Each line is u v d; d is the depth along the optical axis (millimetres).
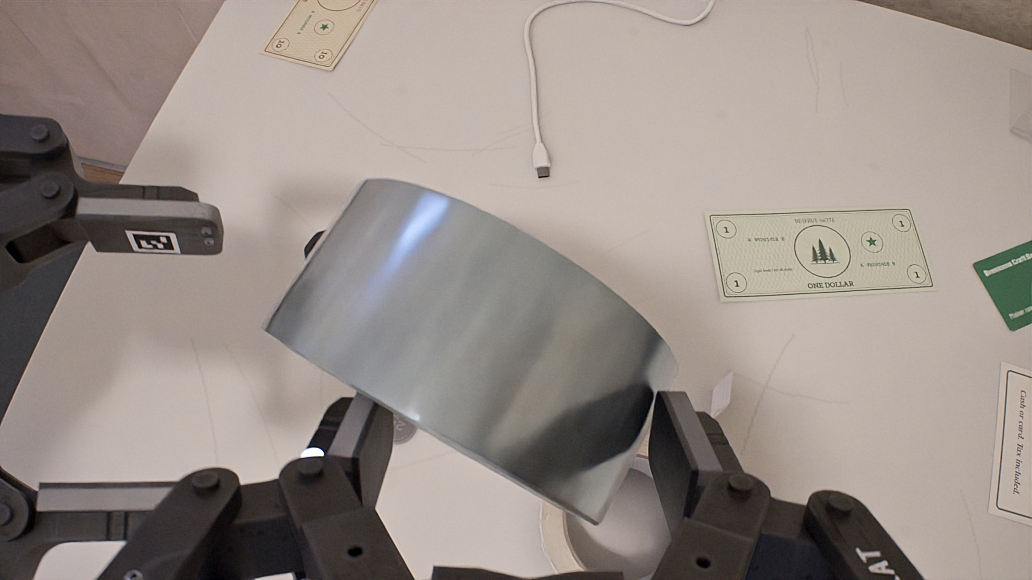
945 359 405
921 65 497
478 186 450
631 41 500
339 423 148
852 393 397
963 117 478
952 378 400
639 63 492
